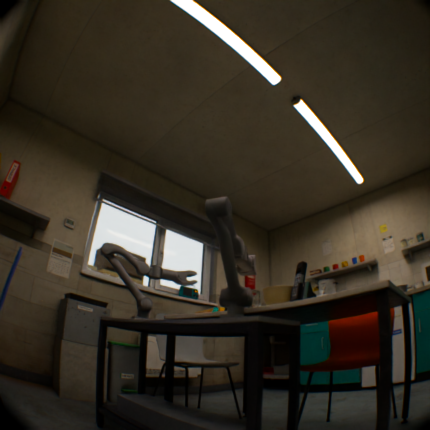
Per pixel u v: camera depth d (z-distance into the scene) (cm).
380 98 187.0
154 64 175.0
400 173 275.9
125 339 205.9
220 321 78.1
